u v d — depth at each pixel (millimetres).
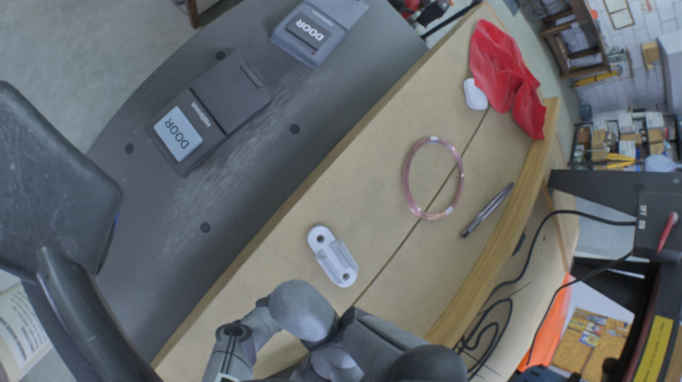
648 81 1401
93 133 781
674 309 74
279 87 256
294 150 265
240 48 238
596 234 1877
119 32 776
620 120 1700
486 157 311
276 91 255
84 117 751
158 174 215
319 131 274
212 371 66
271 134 256
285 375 198
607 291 337
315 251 222
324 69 273
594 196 257
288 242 219
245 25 238
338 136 282
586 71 1932
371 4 294
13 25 417
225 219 241
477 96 287
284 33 230
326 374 88
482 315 329
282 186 262
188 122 199
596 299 1396
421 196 269
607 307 1228
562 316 694
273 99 255
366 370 56
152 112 208
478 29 301
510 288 360
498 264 280
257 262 210
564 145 2345
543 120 349
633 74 1573
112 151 193
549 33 2039
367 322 77
